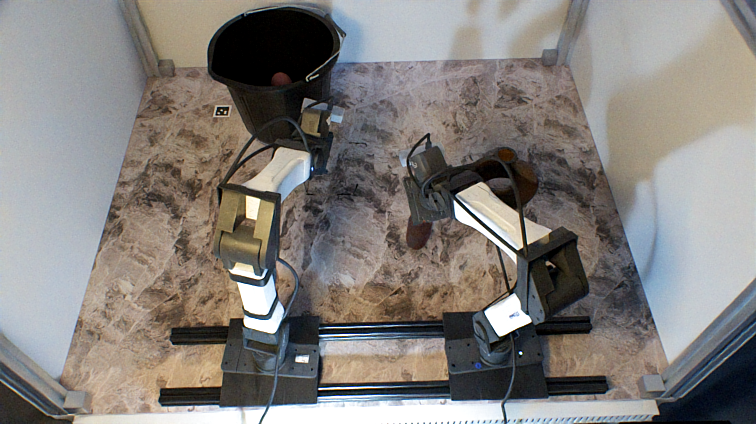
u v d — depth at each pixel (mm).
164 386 1276
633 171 1434
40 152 1235
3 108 1111
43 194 1242
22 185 1166
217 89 1823
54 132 1293
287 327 1186
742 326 976
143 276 1437
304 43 1671
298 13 1614
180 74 1866
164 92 1818
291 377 1246
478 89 1807
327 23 1577
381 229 1508
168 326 1358
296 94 1482
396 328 1321
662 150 1291
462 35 1814
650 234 1356
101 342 1337
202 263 1456
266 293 1068
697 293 1167
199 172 1628
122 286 1421
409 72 1856
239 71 1666
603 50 1593
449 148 1667
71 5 1383
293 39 1674
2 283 1094
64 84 1341
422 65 1875
